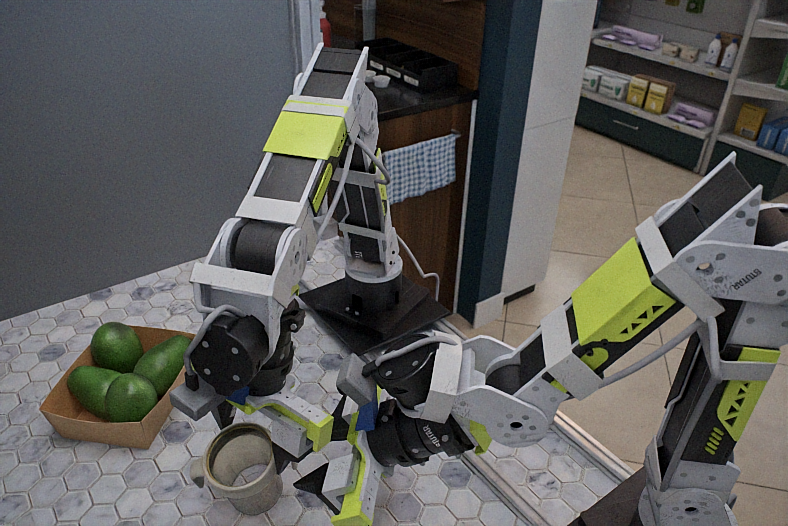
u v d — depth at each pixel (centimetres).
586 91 411.9
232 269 54.7
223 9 102.1
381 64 210.2
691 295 44.7
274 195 60.3
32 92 91.4
